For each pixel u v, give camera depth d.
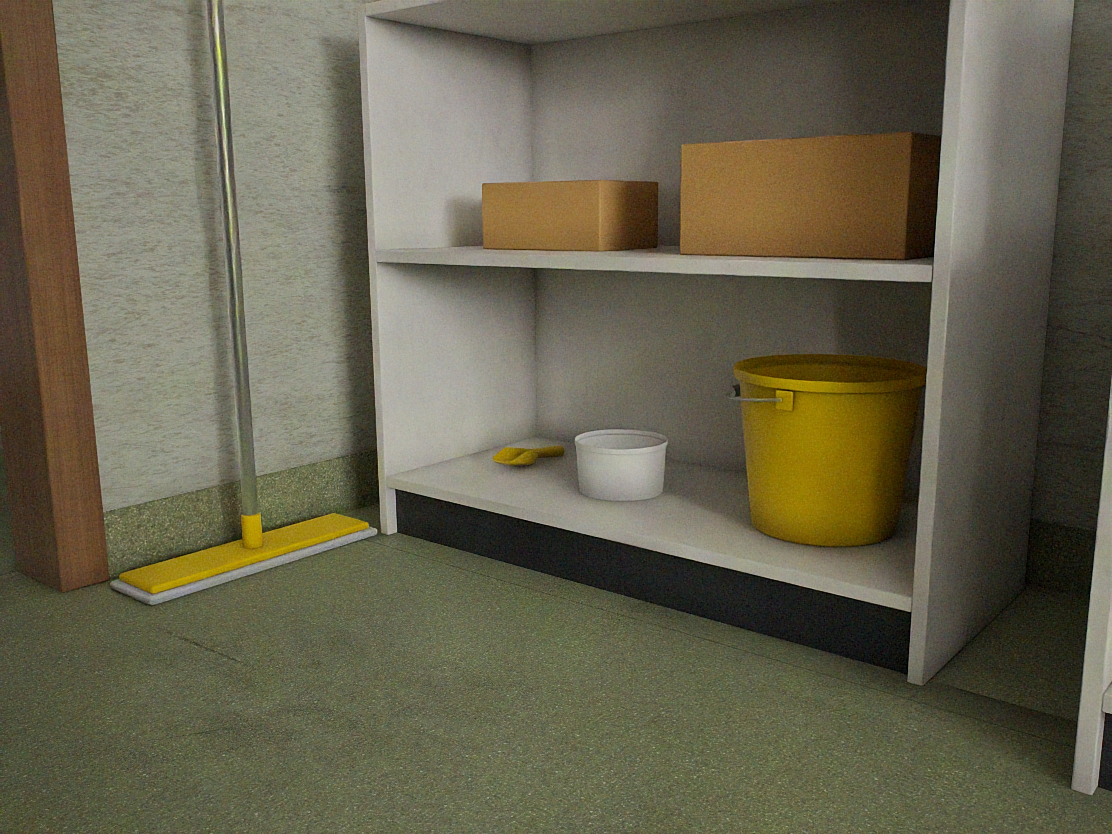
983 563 1.263
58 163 1.367
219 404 1.611
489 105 1.752
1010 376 1.256
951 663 1.199
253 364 1.649
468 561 1.561
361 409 1.833
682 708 1.096
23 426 1.435
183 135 1.511
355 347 1.805
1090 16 1.278
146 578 1.433
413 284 1.668
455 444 1.787
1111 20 1.265
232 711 1.098
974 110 1.049
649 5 1.468
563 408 1.899
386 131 1.588
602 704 1.106
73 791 0.948
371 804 0.923
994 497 1.265
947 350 1.073
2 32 1.296
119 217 1.452
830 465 1.266
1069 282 1.341
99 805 0.925
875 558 1.259
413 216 1.651
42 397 1.388
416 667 1.200
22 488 1.470
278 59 1.618
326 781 0.961
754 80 1.557
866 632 1.195
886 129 1.442
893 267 1.087
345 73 1.720
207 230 1.559
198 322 1.566
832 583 1.191
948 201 1.040
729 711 1.089
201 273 1.560
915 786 0.945
